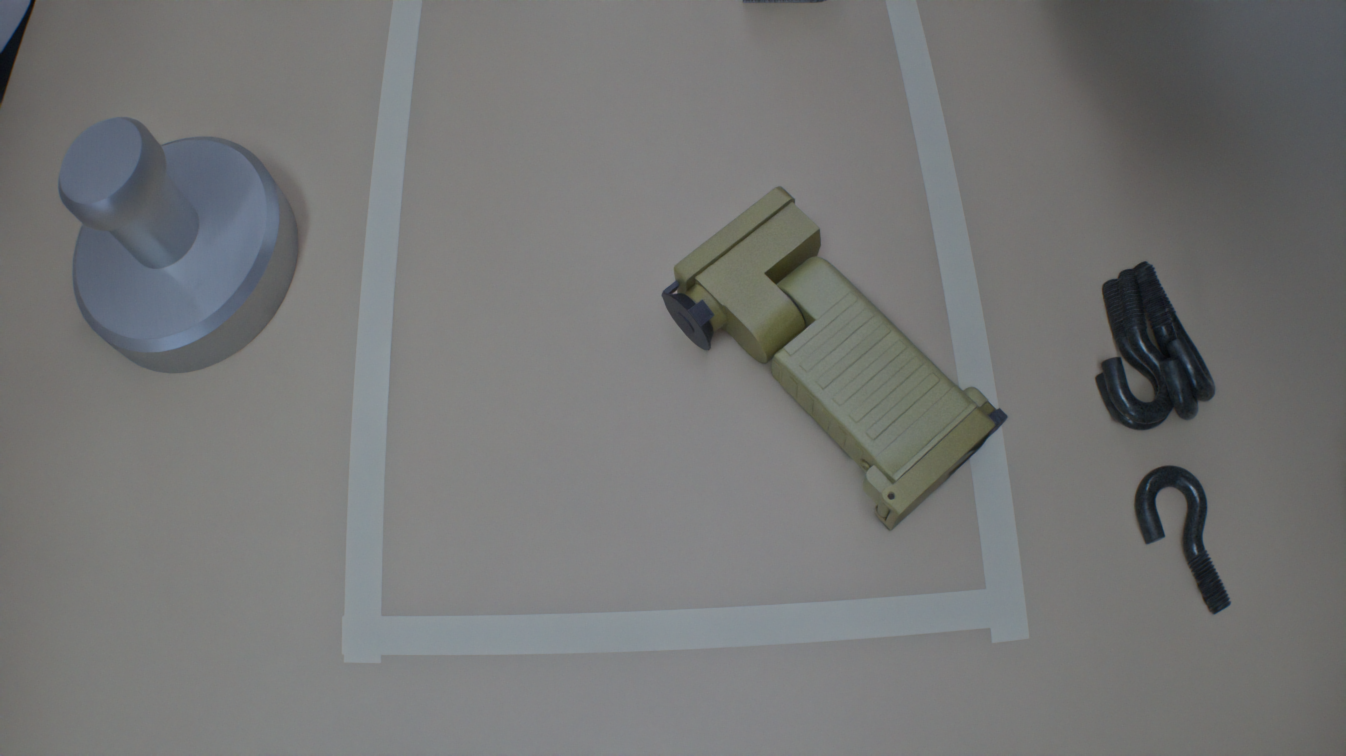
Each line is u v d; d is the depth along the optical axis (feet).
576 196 1.444
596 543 1.289
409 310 1.400
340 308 1.405
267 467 1.336
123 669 1.252
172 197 1.264
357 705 1.233
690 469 1.315
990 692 1.209
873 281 1.387
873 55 1.505
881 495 1.195
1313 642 1.198
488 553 1.290
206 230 1.344
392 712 1.229
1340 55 1.498
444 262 1.420
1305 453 1.282
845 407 1.236
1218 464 1.285
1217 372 1.326
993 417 1.235
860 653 1.233
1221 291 1.365
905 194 1.427
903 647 1.233
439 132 1.489
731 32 1.526
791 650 1.238
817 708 1.214
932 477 1.197
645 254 1.412
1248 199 1.411
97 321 1.315
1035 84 1.482
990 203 1.419
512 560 1.286
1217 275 1.373
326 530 1.306
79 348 1.405
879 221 1.415
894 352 1.254
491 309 1.395
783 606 1.254
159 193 1.229
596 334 1.378
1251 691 1.185
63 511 1.325
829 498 1.296
